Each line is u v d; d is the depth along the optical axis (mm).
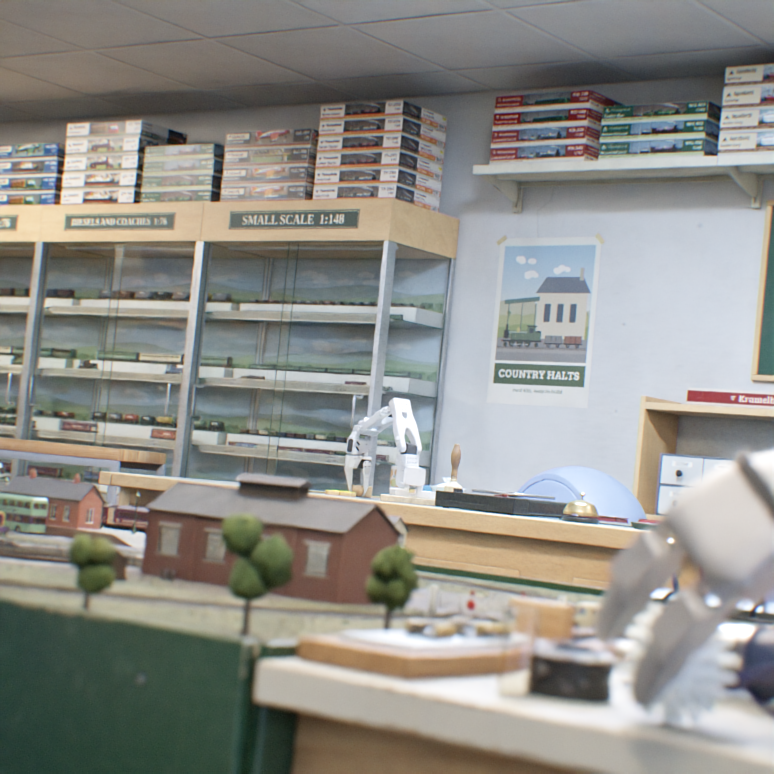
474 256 6322
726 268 5714
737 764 1028
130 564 2149
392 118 6154
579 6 5143
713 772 1036
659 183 5895
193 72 6523
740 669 1299
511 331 6191
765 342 5590
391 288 6054
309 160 6379
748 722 1179
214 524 1961
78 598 1616
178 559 1989
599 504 4901
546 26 5395
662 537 1073
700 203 5794
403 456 4230
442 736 1154
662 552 1066
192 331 6544
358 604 1871
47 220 7090
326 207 6211
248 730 1333
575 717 1112
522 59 5835
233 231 6470
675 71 5803
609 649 1444
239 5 5502
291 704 1233
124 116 7495
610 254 5981
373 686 1192
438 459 6327
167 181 6793
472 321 6298
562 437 6022
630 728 1086
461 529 3928
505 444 6160
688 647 1028
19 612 1411
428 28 5553
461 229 6369
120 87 6926
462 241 6360
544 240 6146
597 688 1193
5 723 1407
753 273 5654
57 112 7581
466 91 6390
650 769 1061
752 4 4963
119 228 6834
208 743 1276
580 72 5938
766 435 5558
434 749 1220
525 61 5859
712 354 5712
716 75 5794
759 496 1024
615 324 5941
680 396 5767
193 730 1286
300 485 1937
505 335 6205
